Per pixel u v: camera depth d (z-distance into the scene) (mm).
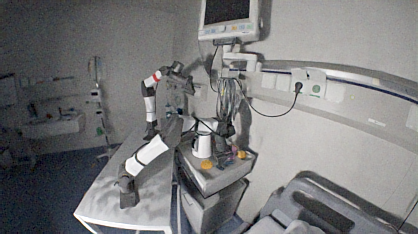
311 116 524
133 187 446
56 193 806
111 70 1739
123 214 328
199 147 761
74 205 813
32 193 554
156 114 2513
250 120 893
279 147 704
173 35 2160
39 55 836
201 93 1302
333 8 303
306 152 554
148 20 1786
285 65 501
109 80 1771
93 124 1787
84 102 1594
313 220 357
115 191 415
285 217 491
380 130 206
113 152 1846
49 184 848
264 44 694
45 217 457
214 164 726
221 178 617
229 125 647
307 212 404
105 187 416
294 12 475
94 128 1814
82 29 1191
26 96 825
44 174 928
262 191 830
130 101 2115
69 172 1216
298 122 589
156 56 2130
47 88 1092
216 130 564
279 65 527
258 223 516
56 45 997
